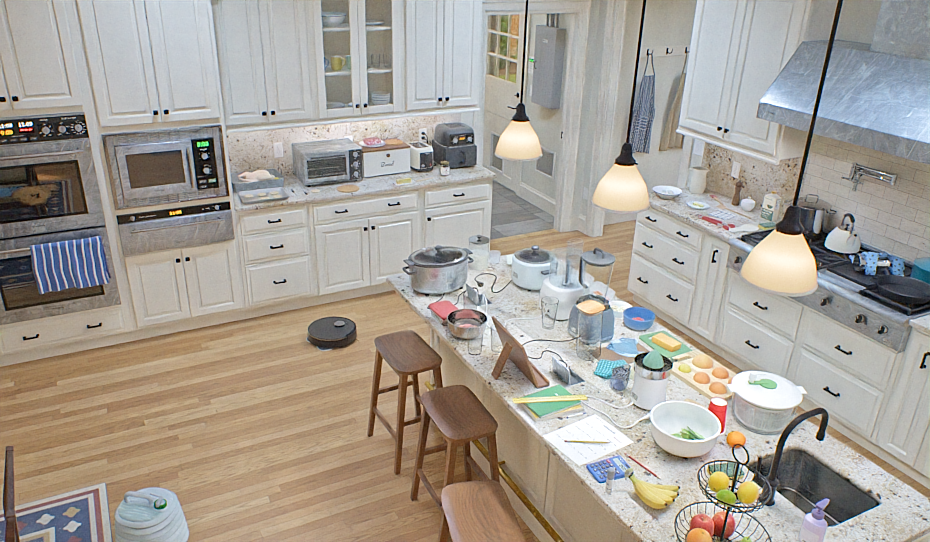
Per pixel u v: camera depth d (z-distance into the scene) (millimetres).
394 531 3661
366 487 3947
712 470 2681
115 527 3416
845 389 4291
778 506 2556
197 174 4930
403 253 5927
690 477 2683
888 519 2511
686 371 3289
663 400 3052
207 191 5022
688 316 5372
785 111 4365
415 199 5788
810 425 2989
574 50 6691
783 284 2273
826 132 4149
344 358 5132
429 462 4145
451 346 3515
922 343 3831
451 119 6346
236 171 5672
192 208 5016
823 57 4328
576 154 7105
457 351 3462
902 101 3855
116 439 4264
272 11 5032
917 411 3930
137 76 4553
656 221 5492
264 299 5522
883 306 3958
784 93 4412
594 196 3006
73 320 4944
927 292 4033
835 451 2840
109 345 5216
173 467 4055
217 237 5155
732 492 2202
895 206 4478
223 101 5110
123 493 3860
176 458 4125
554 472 3403
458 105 5954
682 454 2725
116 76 4500
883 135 3857
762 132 4853
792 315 4536
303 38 5194
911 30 3921
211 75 4746
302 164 5518
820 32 4535
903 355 3958
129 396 4657
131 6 4401
